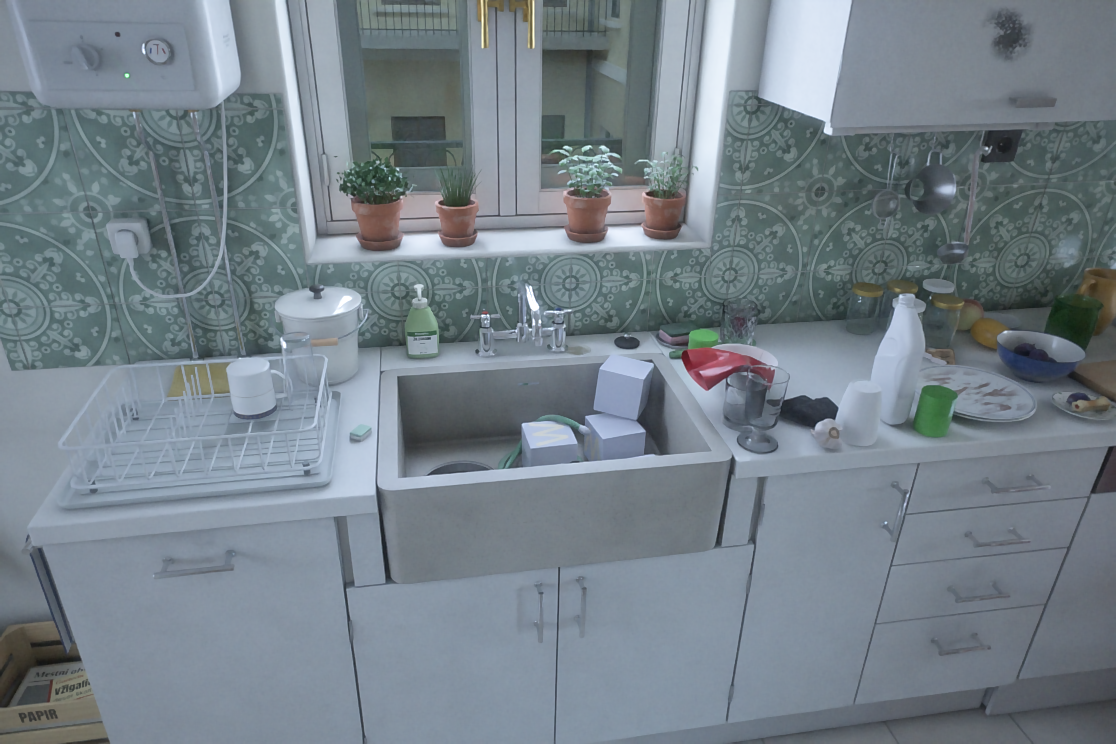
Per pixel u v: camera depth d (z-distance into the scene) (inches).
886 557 65.31
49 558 51.40
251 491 52.34
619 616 63.02
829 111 57.45
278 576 55.28
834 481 60.50
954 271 80.66
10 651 78.50
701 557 61.67
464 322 73.56
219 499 51.95
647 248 73.65
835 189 74.14
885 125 58.47
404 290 71.15
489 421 71.20
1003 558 67.84
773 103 69.33
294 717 61.66
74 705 71.04
